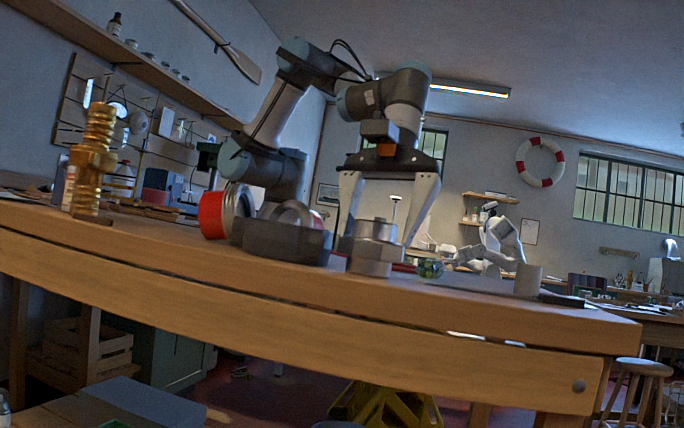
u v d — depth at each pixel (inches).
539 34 108.82
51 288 23.54
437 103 184.73
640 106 136.63
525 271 27.10
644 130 158.03
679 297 149.36
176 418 42.83
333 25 128.12
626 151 181.85
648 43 96.42
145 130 86.33
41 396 63.21
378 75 159.20
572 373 18.19
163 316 21.94
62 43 60.11
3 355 55.87
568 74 128.37
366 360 19.92
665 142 164.46
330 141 206.86
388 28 124.39
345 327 20.21
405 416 79.37
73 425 42.08
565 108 157.80
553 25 102.35
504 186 191.23
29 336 61.43
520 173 187.12
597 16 92.34
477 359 19.04
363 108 29.81
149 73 76.82
